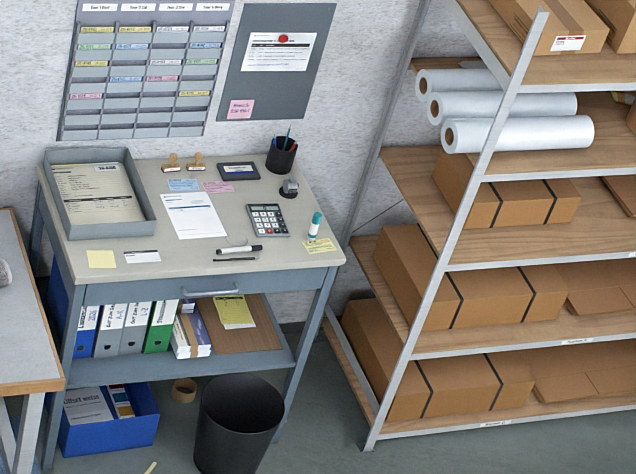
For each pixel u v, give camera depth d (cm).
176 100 466.1
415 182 497.0
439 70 462.4
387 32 475.9
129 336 477.3
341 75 482.7
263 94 477.2
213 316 503.7
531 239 487.2
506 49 434.5
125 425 497.7
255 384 505.6
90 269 436.5
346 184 519.1
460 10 448.8
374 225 538.6
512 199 482.0
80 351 475.0
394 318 507.4
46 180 461.9
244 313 507.7
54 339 481.0
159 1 439.0
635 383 567.1
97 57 444.9
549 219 493.8
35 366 426.6
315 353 560.9
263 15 454.7
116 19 438.7
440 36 484.2
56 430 480.9
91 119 460.8
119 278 438.5
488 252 477.6
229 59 463.5
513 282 512.2
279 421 491.1
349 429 535.7
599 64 439.1
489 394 536.2
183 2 442.0
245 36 458.3
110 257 442.0
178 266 445.3
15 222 469.7
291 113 486.7
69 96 453.3
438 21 479.4
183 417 523.5
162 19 443.9
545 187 490.7
